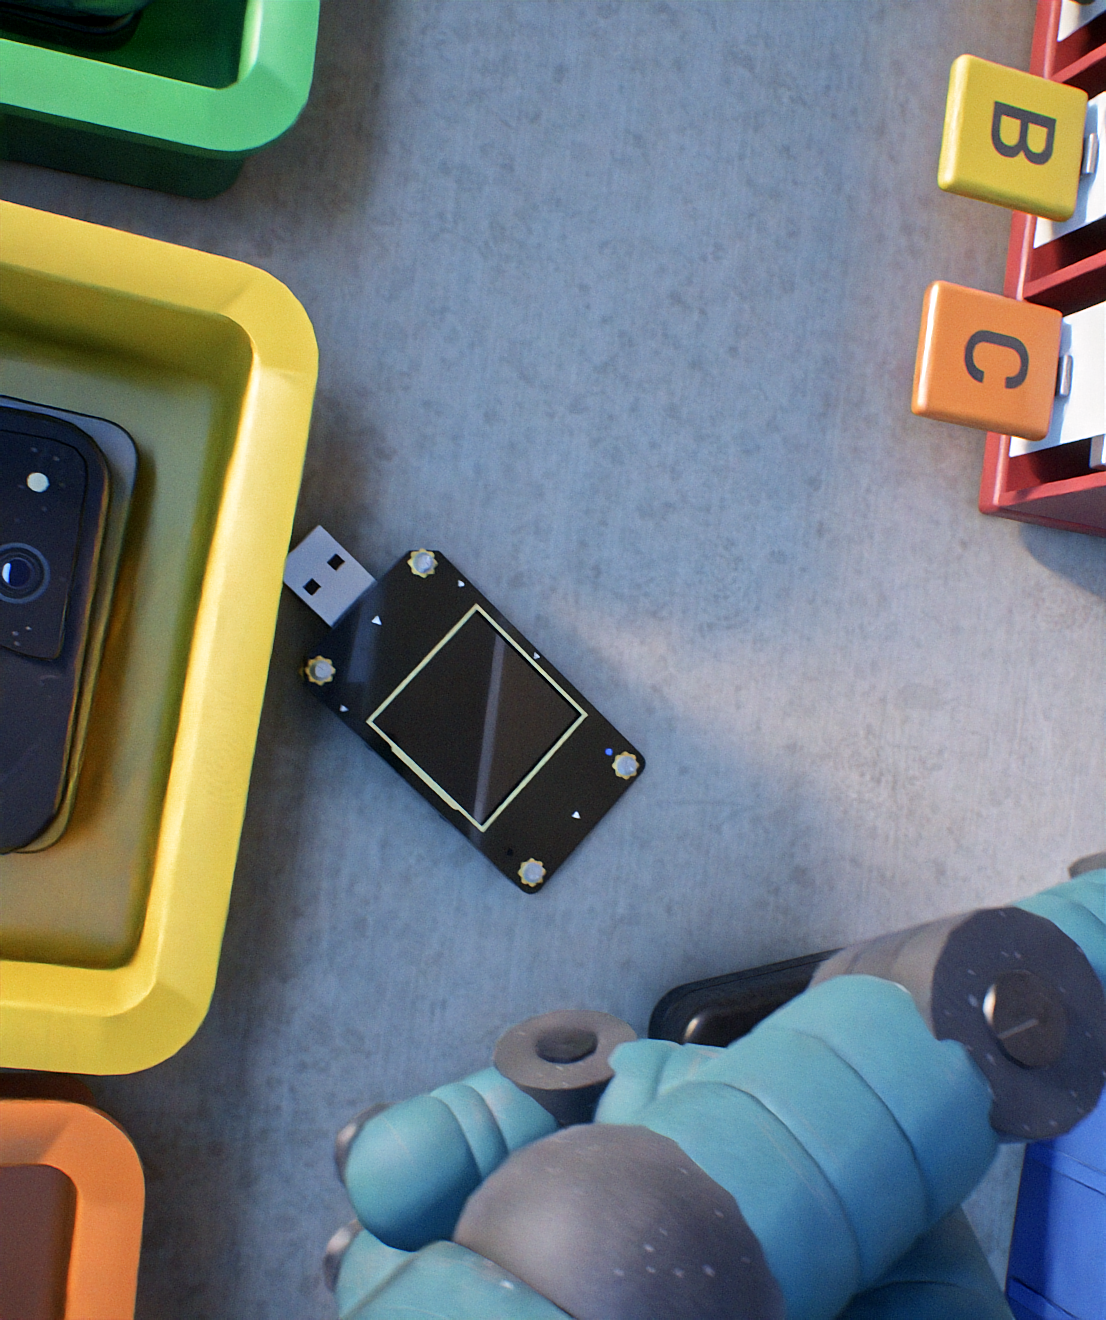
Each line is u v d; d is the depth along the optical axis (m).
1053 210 0.280
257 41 0.219
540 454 0.280
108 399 0.252
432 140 0.273
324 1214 0.269
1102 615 0.321
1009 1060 0.101
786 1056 0.098
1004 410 0.276
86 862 0.252
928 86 0.306
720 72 0.291
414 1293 0.085
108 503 0.235
